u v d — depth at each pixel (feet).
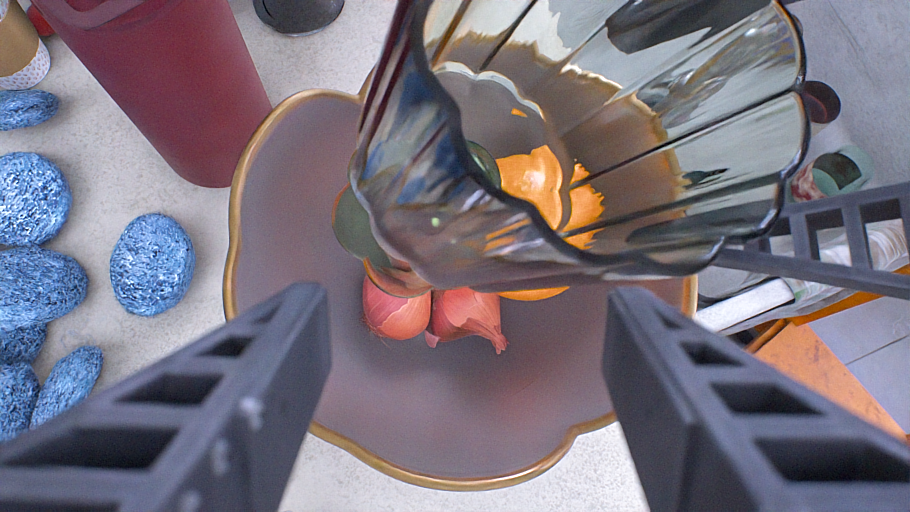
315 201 1.148
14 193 1.384
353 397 1.066
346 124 1.121
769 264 0.490
